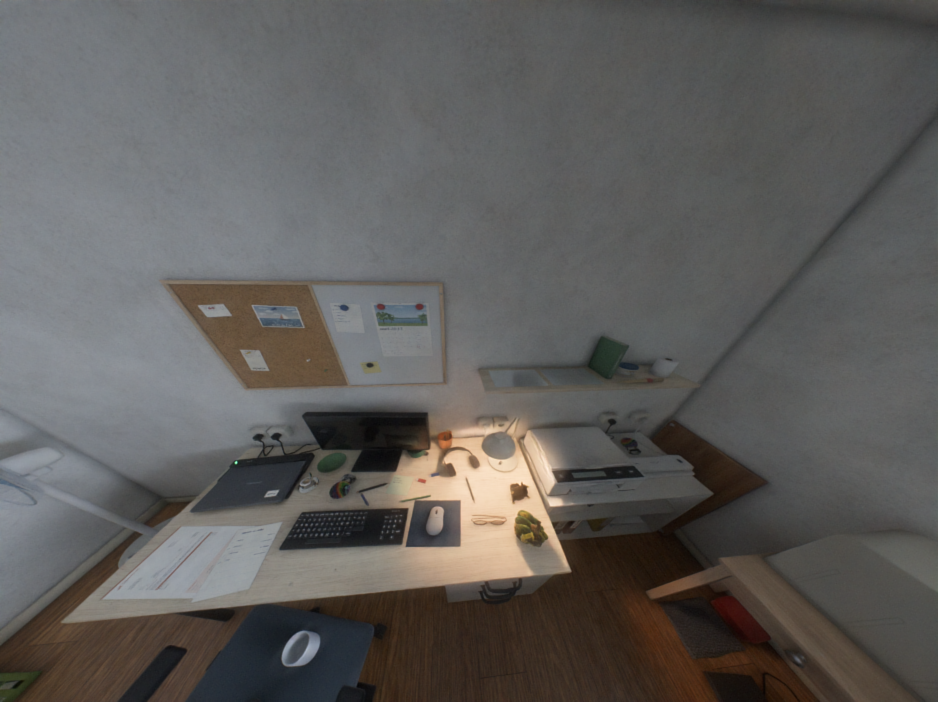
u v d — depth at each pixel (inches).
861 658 22.78
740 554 41.57
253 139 21.14
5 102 18.78
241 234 25.51
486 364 39.67
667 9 18.52
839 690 21.78
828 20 19.51
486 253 28.71
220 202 23.69
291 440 48.12
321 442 41.14
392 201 24.76
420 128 21.55
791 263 32.69
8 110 19.04
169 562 28.89
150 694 21.74
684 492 40.40
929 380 24.76
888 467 27.24
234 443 47.28
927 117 23.96
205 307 29.60
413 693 32.87
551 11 18.15
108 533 48.63
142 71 18.37
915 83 22.31
